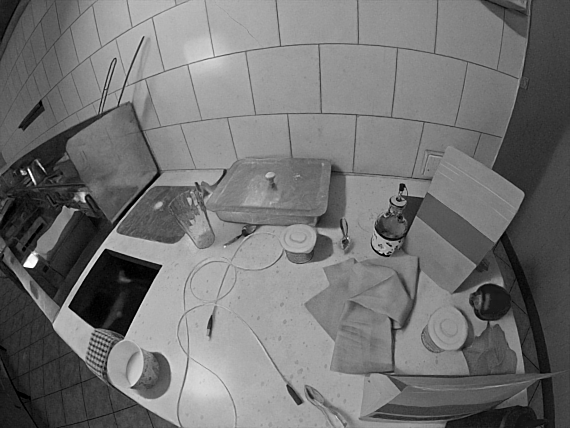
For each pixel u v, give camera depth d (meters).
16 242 0.702
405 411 0.172
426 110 0.532
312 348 0.363
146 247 0.562
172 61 0.534
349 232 0.557
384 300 0.380
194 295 0.449
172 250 0.550
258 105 0.623
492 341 0.287
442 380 0.158
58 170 0.862
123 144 0.650
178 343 0.370
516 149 1.300
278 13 0.422
